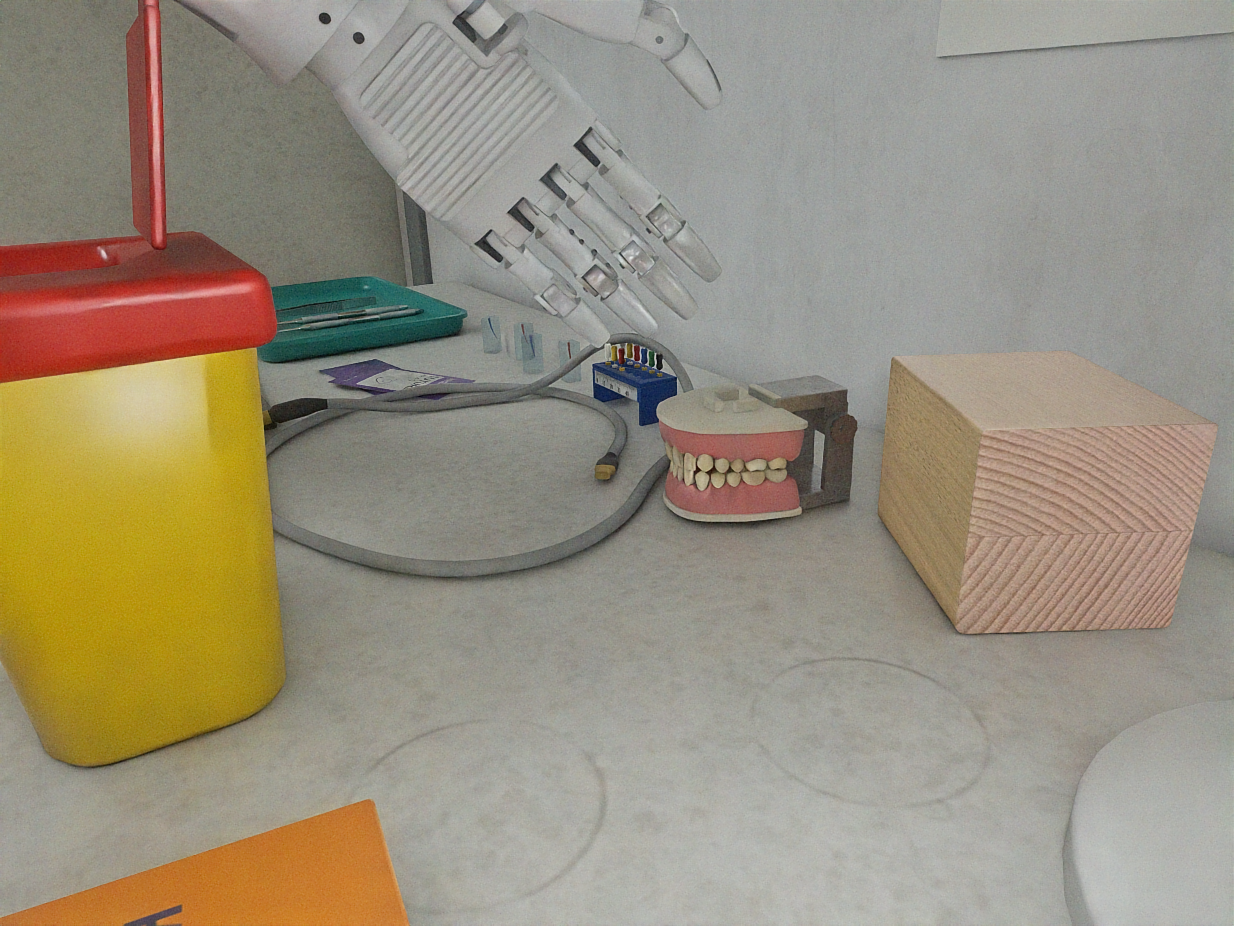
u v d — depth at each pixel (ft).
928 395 1.112
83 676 0.817
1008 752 0.858
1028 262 1.413
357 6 0.974
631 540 1.317
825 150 1.737
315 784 0.844
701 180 2.099
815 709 0.929
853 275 1.745
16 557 0.748
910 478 1.190
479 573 1.211
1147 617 1.044
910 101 1.540
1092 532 1.001
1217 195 1.159
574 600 1.156
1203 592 1.129
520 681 0.991
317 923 0.634
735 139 1.961
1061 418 0.981
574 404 1.964
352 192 3.836
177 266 0.781
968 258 1.508
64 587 0.778
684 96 2.085
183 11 3.279
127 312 0.712
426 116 1.091
